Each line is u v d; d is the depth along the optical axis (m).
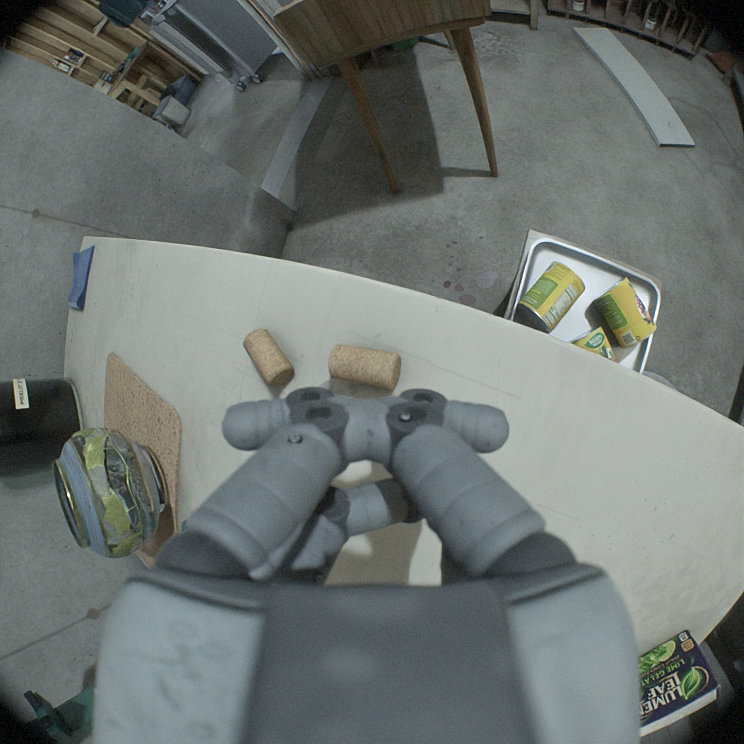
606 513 0.142
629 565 0.131
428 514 0.057
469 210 0.965
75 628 0.207
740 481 0.094
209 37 0.876
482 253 0.961
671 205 0.638
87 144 0.394
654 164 0.638
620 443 0.140
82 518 0.190
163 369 0.302
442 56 0.921
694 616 0.096
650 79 0.516
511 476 0.168
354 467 0.209
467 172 0.953
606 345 0.366
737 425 0.100
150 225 0.686
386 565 0.203
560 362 0.155
